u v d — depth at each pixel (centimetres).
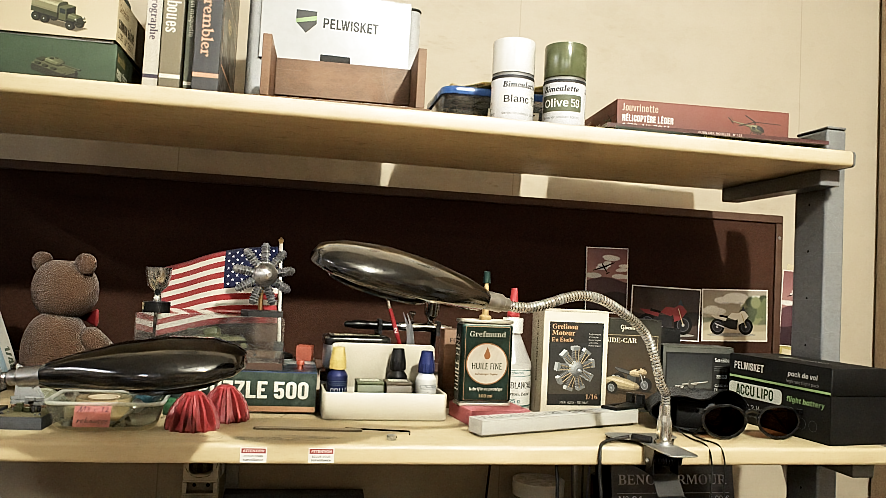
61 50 81.3
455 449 75.2
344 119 81.4
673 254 127.1
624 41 127.8
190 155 113.6
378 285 56.0
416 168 120.2
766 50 133.0
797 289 103.2
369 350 92.7
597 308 124.0
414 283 57.3
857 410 85.5
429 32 121.4
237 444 71.3
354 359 92.2
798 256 103.4
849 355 133.9
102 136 99.2
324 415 84.8
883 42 135.8
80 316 91.1
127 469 110.3
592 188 125.7
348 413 85.3
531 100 89.8
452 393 97.2
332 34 98.9
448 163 107.5
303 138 93.3
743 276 129.5
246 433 75.8
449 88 96.2
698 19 130.6
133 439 70.6
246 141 97.6
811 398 87.0
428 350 94.2
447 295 59.9
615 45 127.5
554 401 95.6
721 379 103.5
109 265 110.0
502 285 121.2
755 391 95.6
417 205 119.1
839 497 132.5
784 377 91.1
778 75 133.2
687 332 127.0
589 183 125.7
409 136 88.5
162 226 111.6
